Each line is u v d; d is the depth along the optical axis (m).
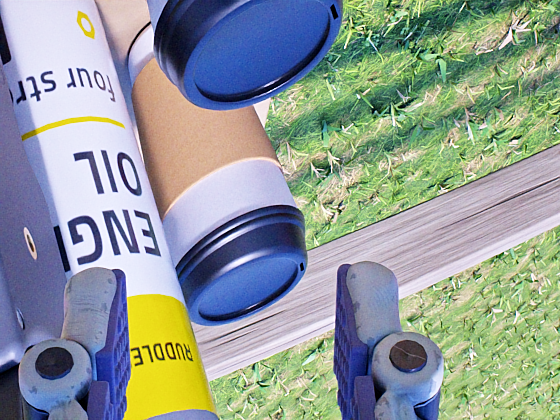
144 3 0.547
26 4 0.483
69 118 0.463
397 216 1.675
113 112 0.479
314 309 1.612
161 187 0.529
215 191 0.511
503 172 1.713
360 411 0.220
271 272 0.524
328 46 0.394
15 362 0.340
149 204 0.470
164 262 0.458
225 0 0.360
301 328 1.600
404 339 0.232
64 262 0.439
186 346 0.443
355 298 0.244
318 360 3.092
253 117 0.536
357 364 0.234
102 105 0.475
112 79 0.492
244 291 0.531
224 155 0.516
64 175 0.452
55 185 0.451
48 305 0.383
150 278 0.446
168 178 0.525
